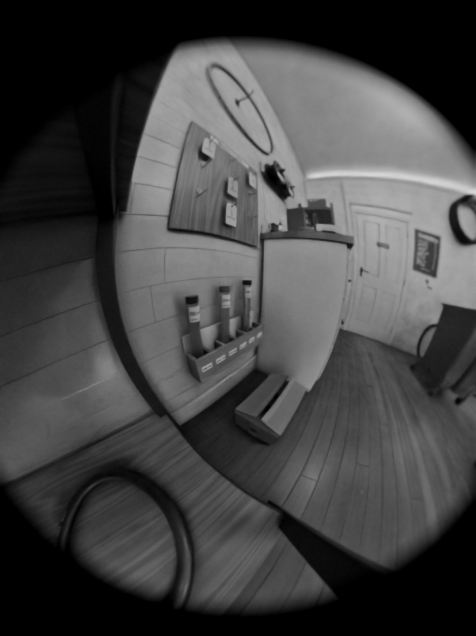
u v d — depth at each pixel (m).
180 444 0.226
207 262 0.388
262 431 0.363
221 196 0.283
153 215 0.182
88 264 0.105
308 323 0.568
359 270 1.148
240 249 0.486
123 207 0.098
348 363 0.857
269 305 0.682
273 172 0.335
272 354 0.767
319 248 0.409
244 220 0.416
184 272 0.336
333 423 0.405
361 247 0.979
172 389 0.399
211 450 0.345
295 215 0.690
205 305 0.441
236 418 0.458
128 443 0.159
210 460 0.297
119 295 0.199
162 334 0.334
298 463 0.262
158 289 0.288
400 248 0.518
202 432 0.432
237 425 0.487
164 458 0.166
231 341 0.493
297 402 0.445
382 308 1.034
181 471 0.145
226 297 0.427
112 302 0.156
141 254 0.211
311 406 0.553
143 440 0.193
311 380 0.630
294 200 0.798
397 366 0.604
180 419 0.435
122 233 0.143
